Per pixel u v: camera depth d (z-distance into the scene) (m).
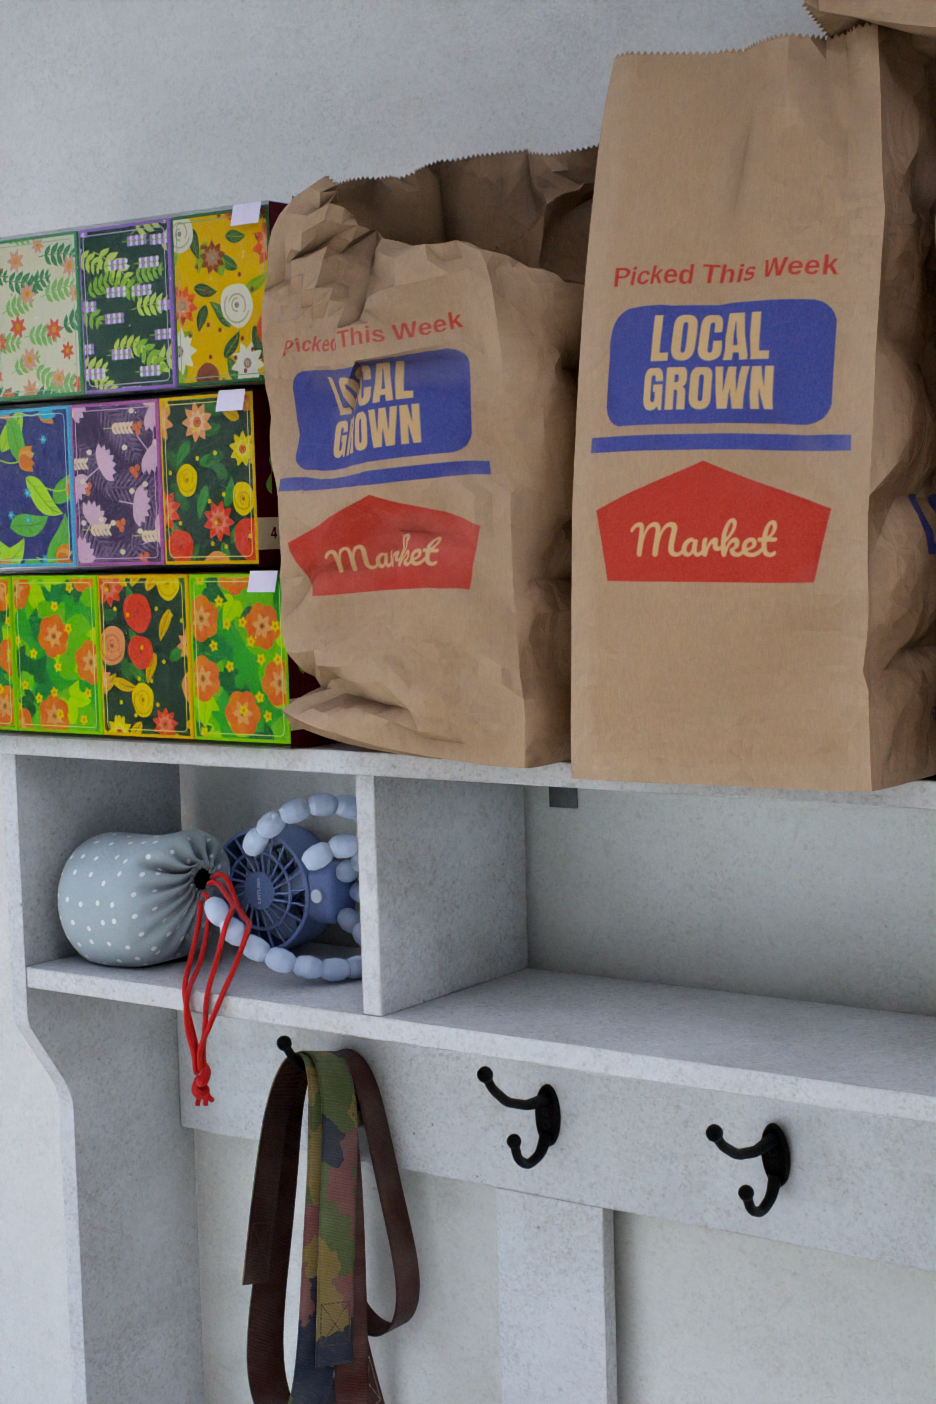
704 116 1.167
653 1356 1.555
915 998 1.410
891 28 1.106
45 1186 1.917
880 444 1.110
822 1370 1.475
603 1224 1.538
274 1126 1.628
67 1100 1.675
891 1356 1.443
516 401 1.244
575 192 1.351
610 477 1.193
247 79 1.671
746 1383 1.511
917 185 1.130
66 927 1.615
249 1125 1.728
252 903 1.655
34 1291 1.938
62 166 1.795
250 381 1.421
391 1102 1.640
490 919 1.532
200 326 1.440
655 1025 1.386
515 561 1.247
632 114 1.193
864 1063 1.277
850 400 1.109
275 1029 1.703
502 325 1.245
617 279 1.193
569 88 1.502
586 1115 1.536
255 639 1.436
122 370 1.483
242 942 1.522
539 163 1.445
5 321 1.544
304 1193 1.738
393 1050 1.635
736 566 1.143
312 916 1.628
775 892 1.463
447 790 1.485
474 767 1.354
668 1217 1.503
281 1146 1.639
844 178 1.115
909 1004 1.413
